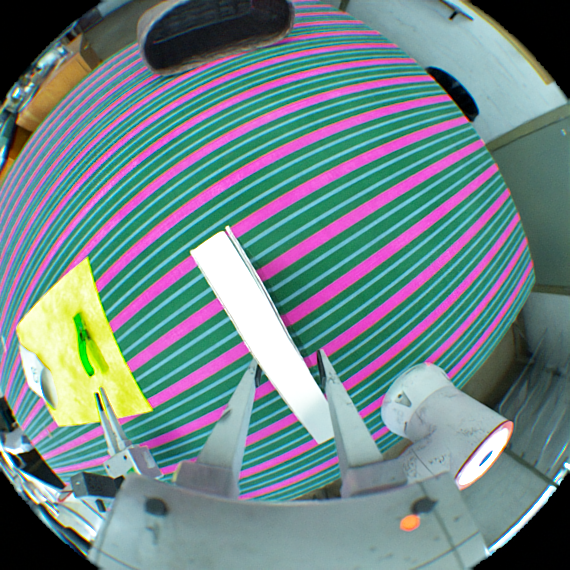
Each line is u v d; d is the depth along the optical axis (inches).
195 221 12.45
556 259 25.66
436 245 13.59
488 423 6.31
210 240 4.53
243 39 11.47
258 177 12.58
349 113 12.73
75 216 11.63
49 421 11.83
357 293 13.31
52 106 12.54
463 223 13.73
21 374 11.29
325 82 12.47
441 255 13.65
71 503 5.16
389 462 2.16
